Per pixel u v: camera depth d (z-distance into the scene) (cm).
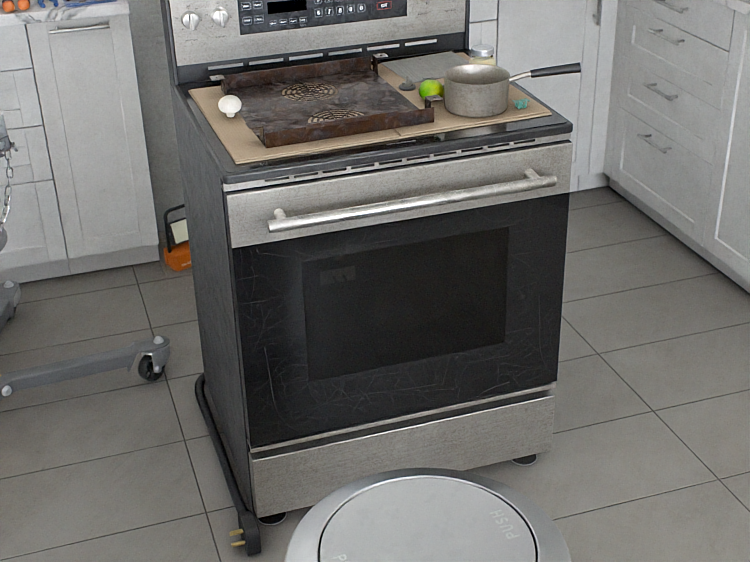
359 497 169.9
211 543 258.2
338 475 258.5
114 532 262.5
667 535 256.5
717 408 299.5
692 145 356.2
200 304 291.7
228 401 269.7
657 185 382.2
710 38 337.4
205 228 255.3
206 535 260.6
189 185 270.1
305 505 259.5
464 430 264.3
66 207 357.3
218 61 265.7
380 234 232.1
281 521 263.7
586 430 292.4
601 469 278.0
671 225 390.5
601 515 263.0
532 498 269.0
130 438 294.8
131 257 380.4
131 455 288.3
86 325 347.1
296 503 258.4
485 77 246.1
